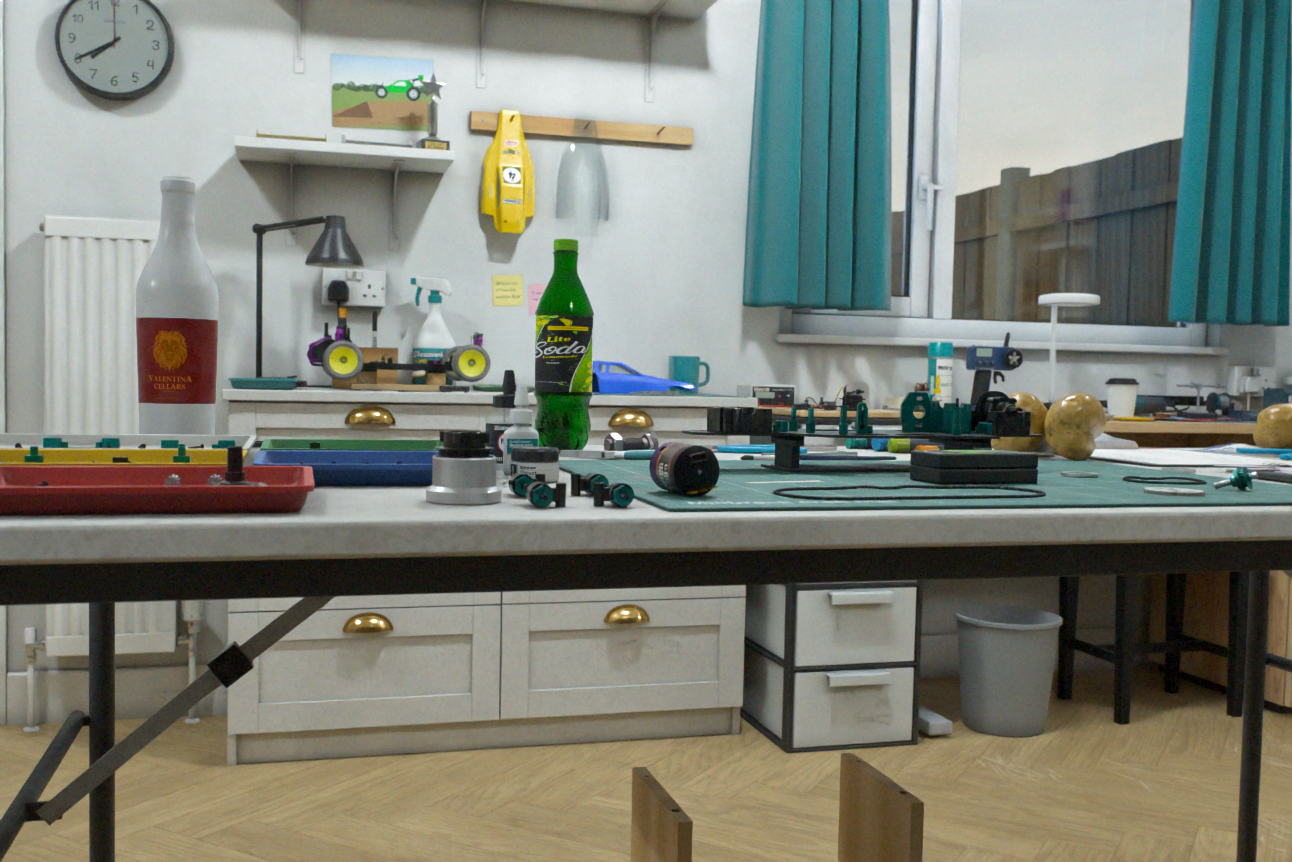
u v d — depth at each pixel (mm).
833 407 2845
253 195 2891
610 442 1270
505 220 3053
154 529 674
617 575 816
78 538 663
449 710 2641
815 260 3121
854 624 2735
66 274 2714
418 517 724
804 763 2642
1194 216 3418
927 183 3395
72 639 2752
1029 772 2612
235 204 2881
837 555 859
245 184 2885
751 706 2958
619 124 3100
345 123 2936
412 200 2990
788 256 3083
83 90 2781
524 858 2094
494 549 725
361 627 2556
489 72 3023
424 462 1057
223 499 717
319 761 2587
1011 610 3057
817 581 856
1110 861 2134
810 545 779
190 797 2355
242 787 2417
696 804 2375
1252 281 3533
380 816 2276
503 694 2670
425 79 2981
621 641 2744
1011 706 2856
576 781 2495
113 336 2747
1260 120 3505
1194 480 1080
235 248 2886
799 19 3051
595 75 3094
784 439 1118
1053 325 3334
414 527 711
